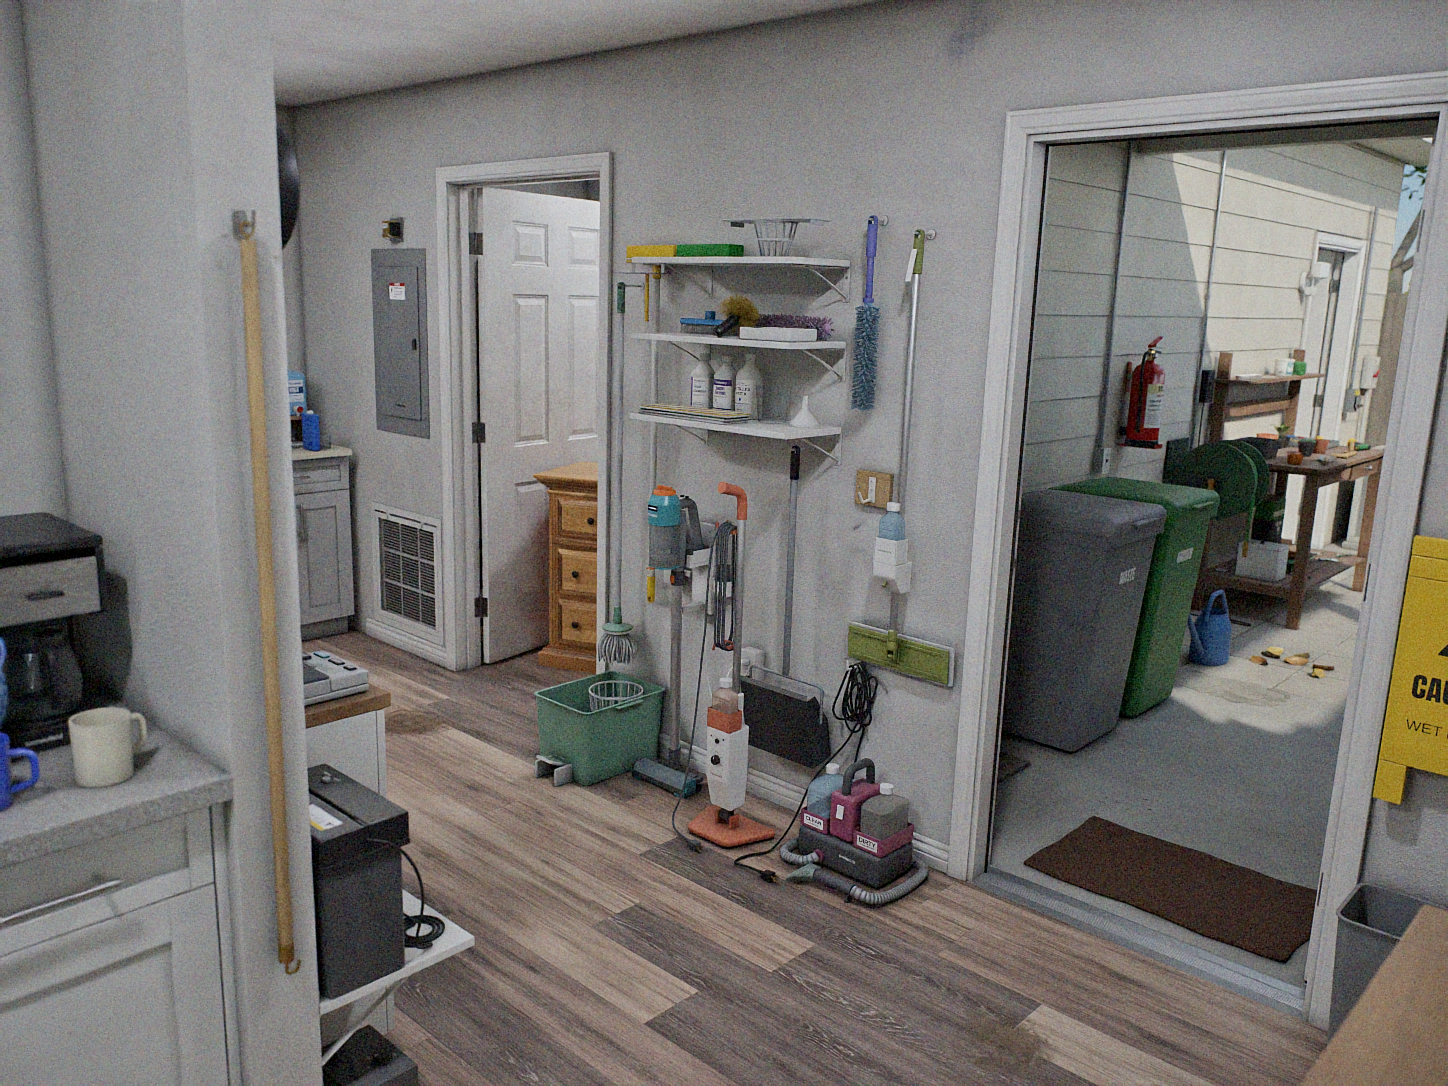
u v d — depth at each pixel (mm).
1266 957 2992
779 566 3689
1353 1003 2442
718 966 2887
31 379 2027
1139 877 3387
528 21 3512
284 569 1758
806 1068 2515
